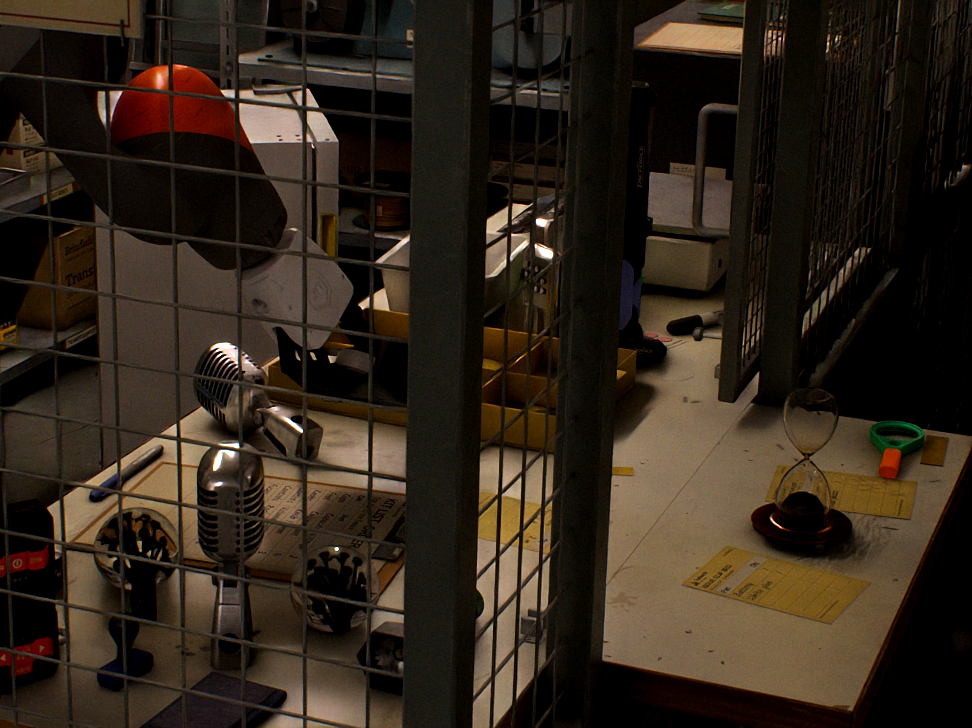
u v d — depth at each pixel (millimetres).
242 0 5011
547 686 1741
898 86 2977
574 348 1638
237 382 1416
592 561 1690
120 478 1482
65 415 4784
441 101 1277
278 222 2054
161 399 3883
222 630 1724
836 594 1902
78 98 1926
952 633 3831
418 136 1290
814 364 2586
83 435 4666
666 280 2766
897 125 2994
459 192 1291
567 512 1684
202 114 1975
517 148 4667
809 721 1706
